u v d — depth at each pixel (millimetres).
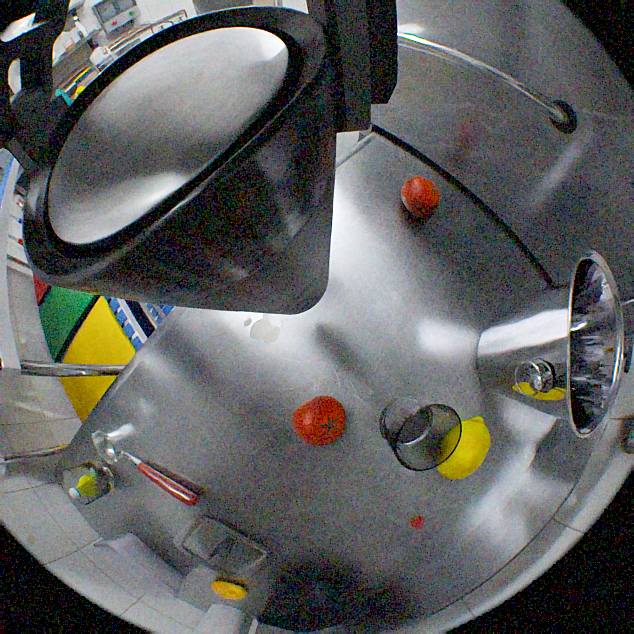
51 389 484
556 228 236
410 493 235
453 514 204
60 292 599
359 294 328
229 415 292
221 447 278
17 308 516
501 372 210
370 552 198
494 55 133
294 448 274
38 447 262
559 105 104
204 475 264
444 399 275
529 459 208
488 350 248
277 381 303
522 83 121
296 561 201
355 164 392
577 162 135
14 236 606
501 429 244
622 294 125
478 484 218
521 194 267
